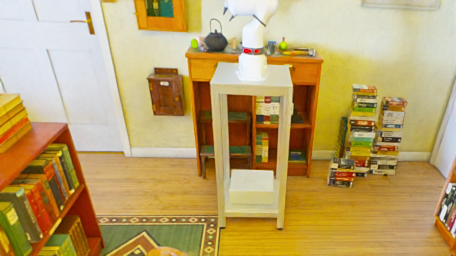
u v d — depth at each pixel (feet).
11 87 9.497
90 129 10.275
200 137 9.814
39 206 5.035
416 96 10.212
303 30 8.989
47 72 9.315
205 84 9.469
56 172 5.579
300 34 9.037
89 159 10.273
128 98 9.614
